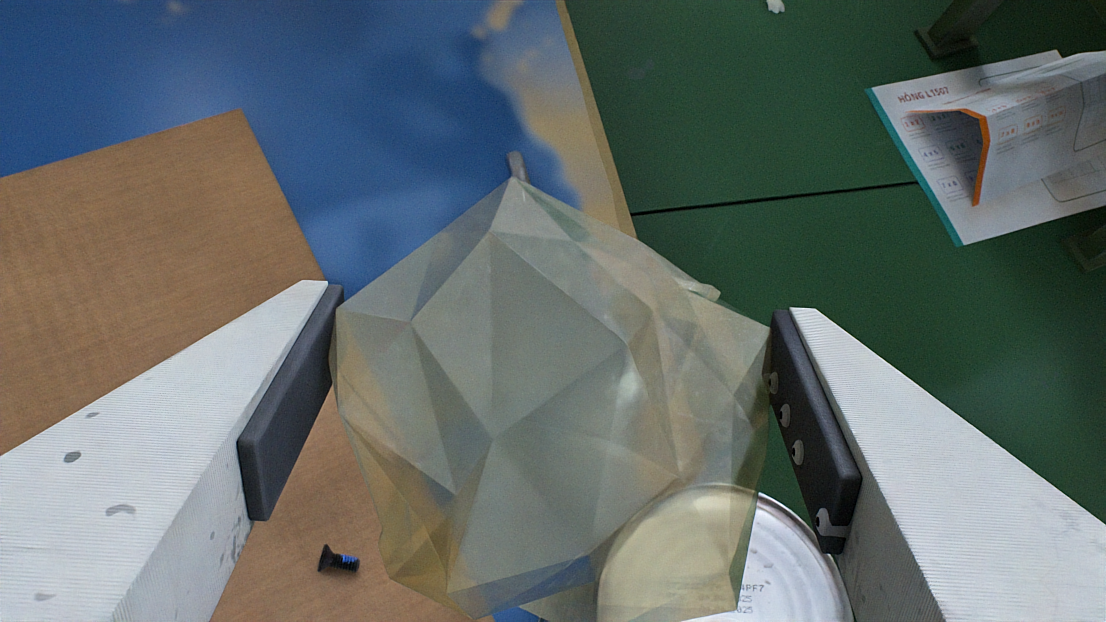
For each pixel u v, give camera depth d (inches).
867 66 64.71
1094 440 54.36
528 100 19.41
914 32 67.10
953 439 3.17
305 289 4.05
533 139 18.97
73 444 2.89
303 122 18.02
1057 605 2.43
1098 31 71.69
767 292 54.37
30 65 17.36
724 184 57.37
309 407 3.68
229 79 18.12
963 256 58.68
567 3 61.59
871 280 56.33
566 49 20.26
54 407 14.51
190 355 3.45
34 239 15.68
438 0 20.15
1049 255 60.20
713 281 53.95
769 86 61.93
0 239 15.56
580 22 61.05
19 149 16.54
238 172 17.05
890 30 66.89
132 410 3.08
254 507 3.19
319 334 3.77
